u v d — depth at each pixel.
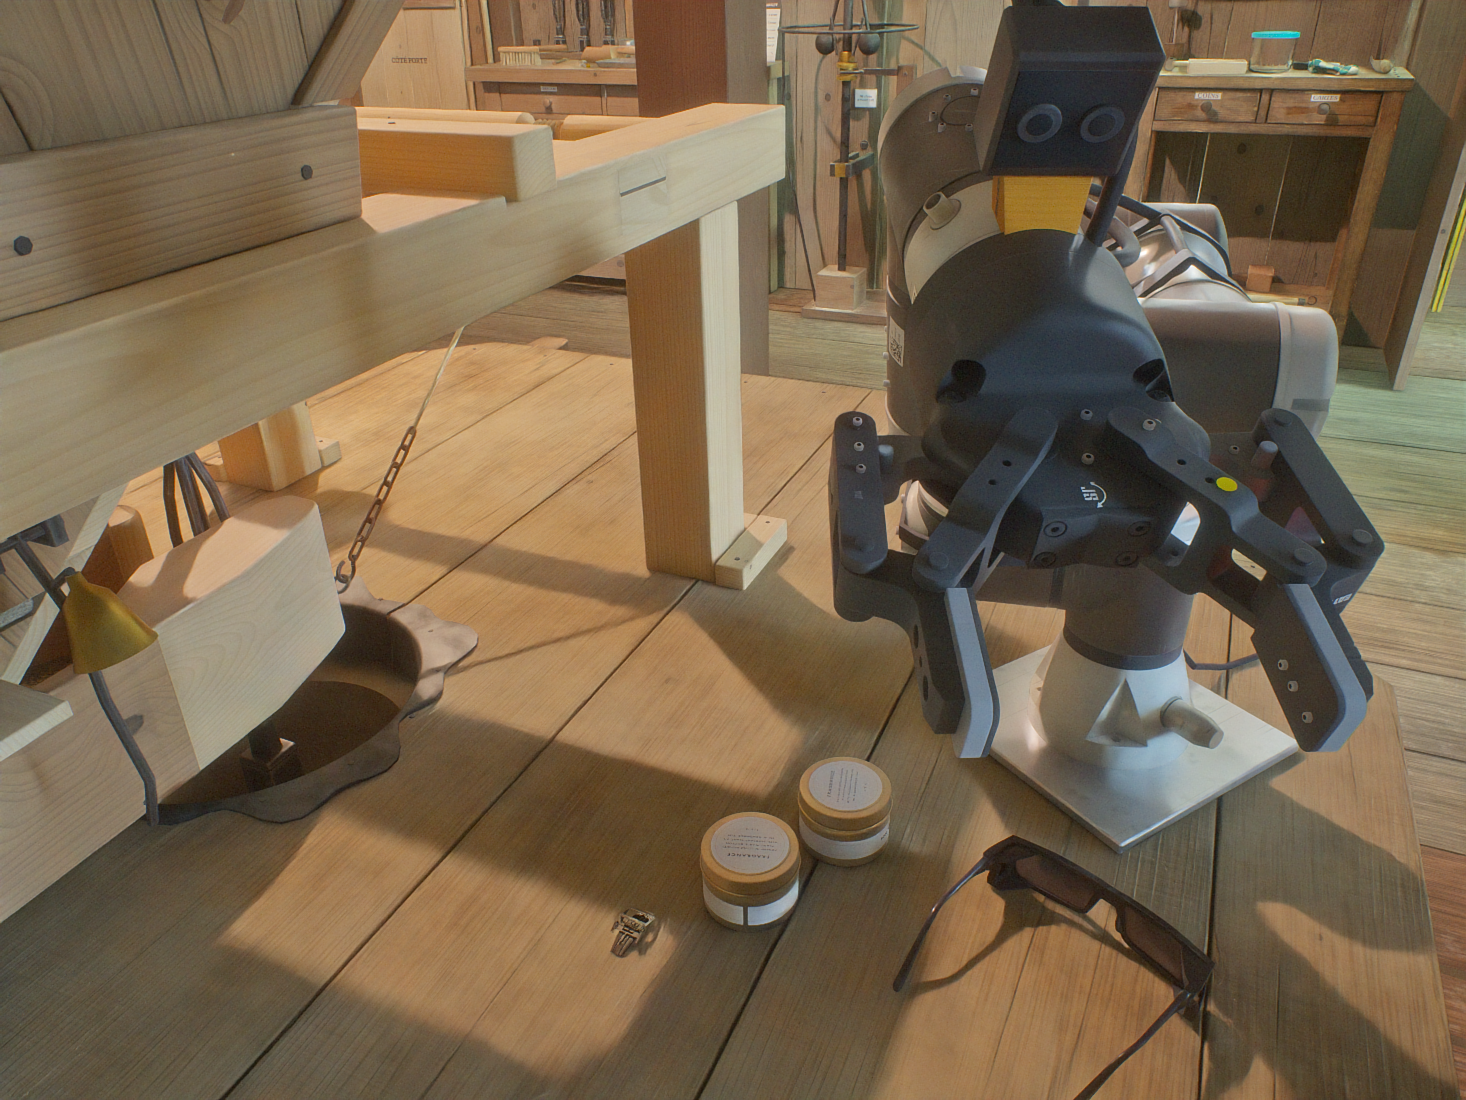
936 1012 0.653
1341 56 3.297
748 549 1.118
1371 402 3.159
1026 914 0.718
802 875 0.754
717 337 1.009
